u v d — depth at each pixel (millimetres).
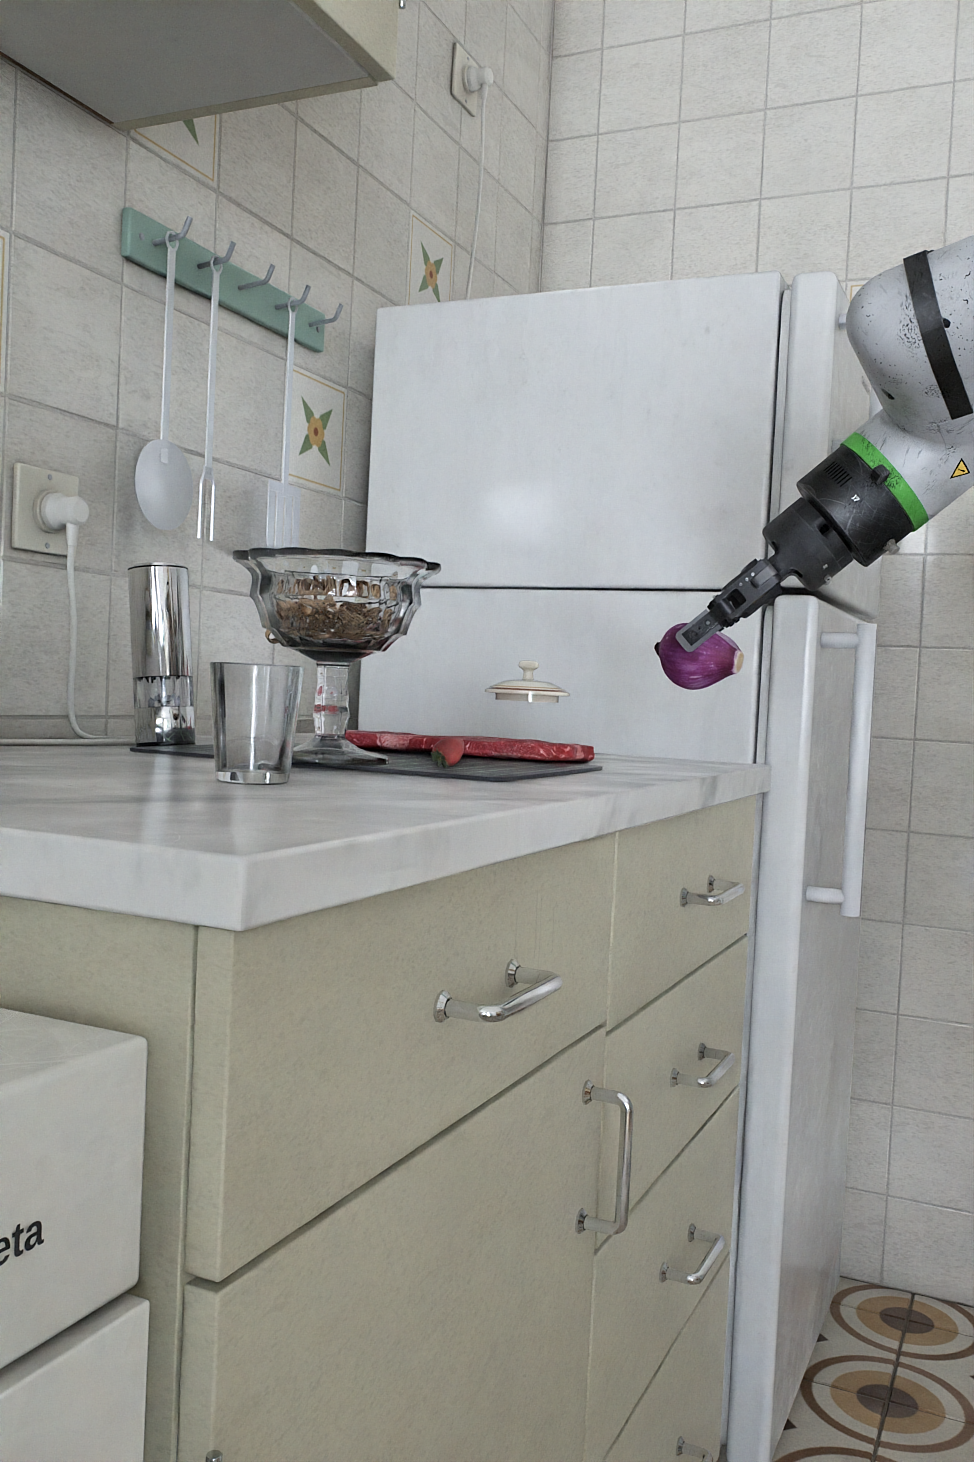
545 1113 837
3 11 1046
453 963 691
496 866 738
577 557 1537
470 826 670
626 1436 1060
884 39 2019
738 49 2117
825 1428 1632
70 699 1181
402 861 601
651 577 1499
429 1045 670
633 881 986
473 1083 726
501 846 710
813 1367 1781
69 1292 452
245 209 1465
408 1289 664
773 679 1441
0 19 1060
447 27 1892
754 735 1454
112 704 1306
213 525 1382
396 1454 662
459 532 1604
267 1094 530
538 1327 849
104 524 1279
